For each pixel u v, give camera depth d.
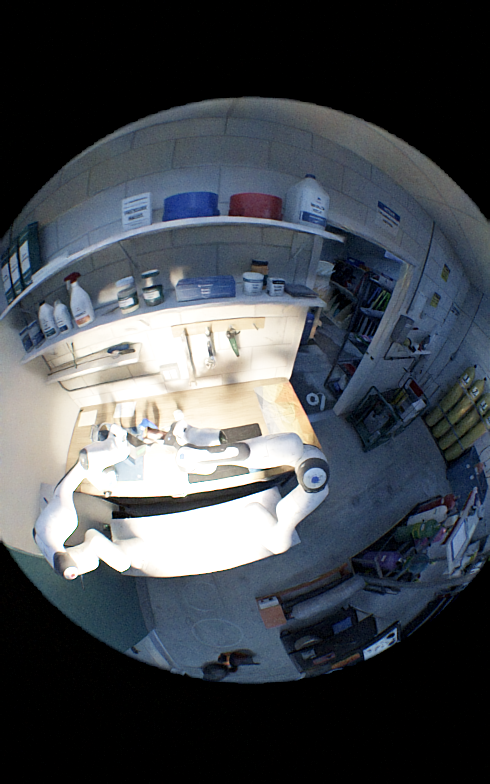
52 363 0.690
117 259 0.510
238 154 0.272
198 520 0.824
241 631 0.541
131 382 1.053
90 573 0.326
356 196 0.442
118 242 0.364
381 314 1.694
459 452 1.407
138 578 0.734
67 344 0.665
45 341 0.475
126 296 0.515
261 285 0.660
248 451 0.523
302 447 0.540
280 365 1.303
